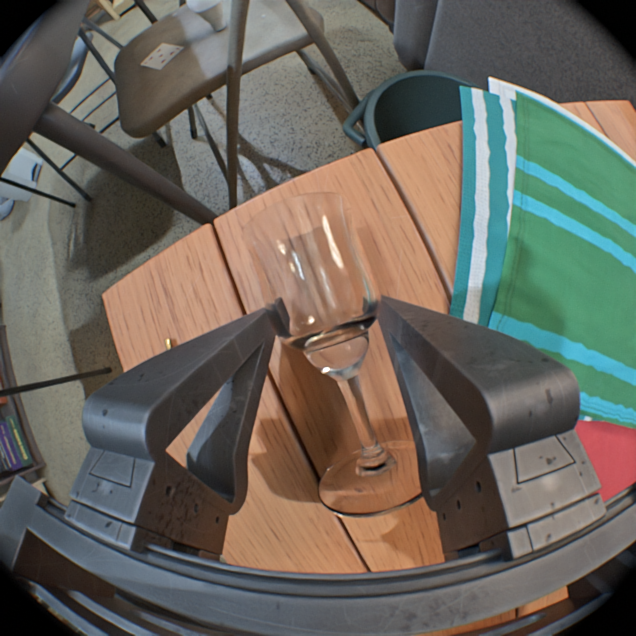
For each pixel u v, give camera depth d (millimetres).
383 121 448
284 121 740
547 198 97
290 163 737
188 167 784
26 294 930
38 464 888
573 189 95
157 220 797
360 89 708
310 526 117
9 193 797
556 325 94
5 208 942
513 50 239
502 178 102
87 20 316
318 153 726
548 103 96
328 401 116
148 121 304
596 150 90
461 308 106
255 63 295
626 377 86
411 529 110
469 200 105
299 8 206
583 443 94
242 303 128
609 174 89
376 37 696
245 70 301
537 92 258
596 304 90
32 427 944
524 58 232
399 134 528
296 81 736
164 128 804
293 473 118
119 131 841
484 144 103
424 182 110
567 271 93
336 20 715
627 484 85
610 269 88
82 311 851
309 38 282
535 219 99
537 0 126
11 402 870
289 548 119
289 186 118
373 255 114
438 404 71
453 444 63
